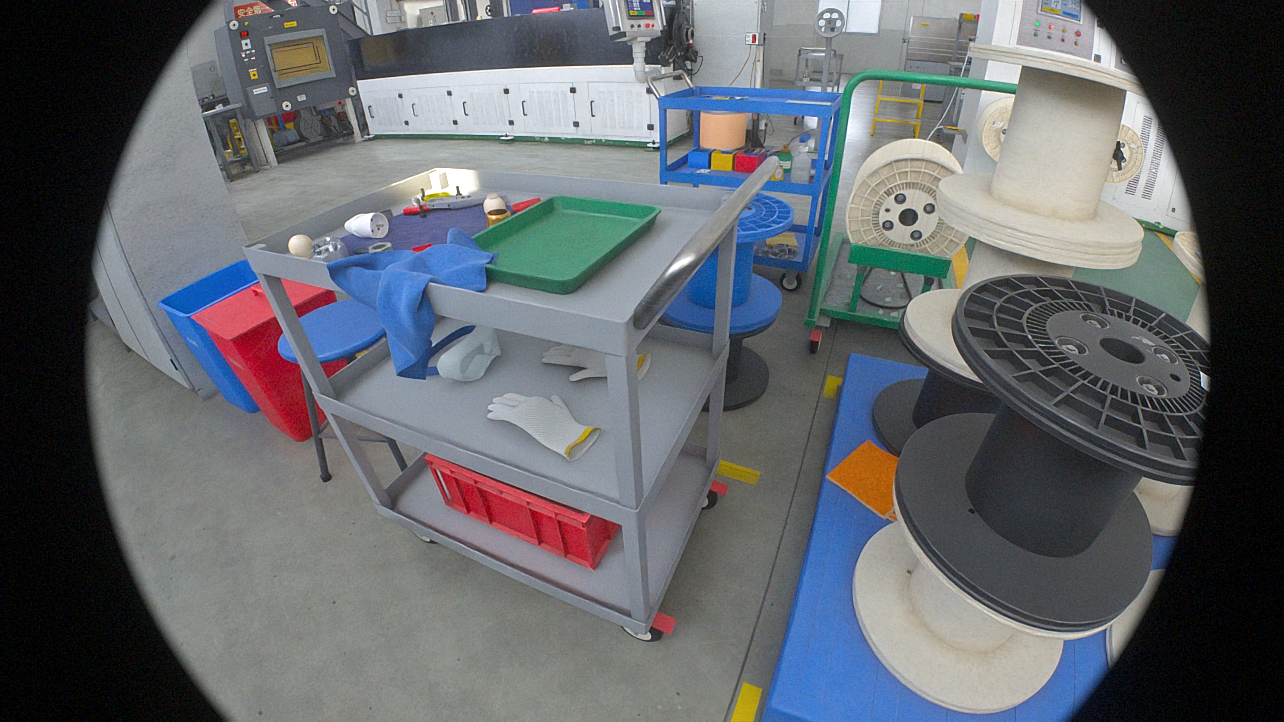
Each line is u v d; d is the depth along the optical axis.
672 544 1.016
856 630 0.831
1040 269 0.852
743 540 1.164
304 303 1.351
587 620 1.013
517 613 1.027
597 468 0.765
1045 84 0.718
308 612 1.013
